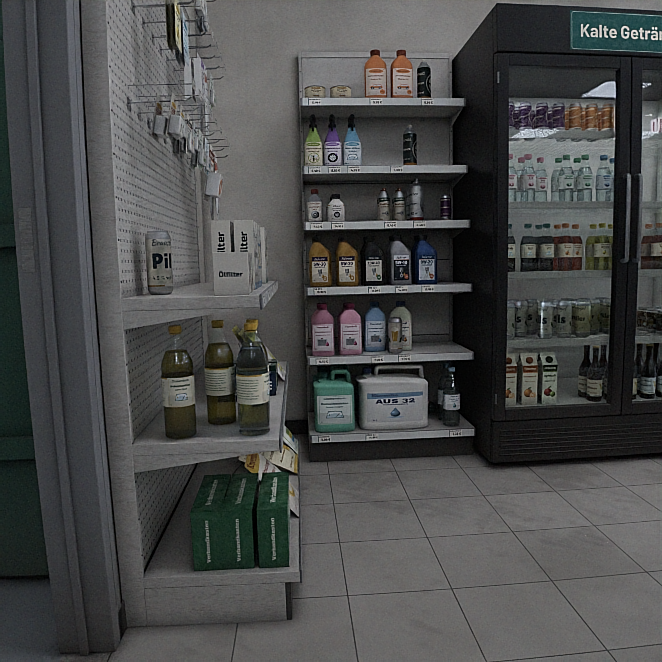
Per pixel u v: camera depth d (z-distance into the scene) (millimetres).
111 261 1269
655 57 2217
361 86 2731
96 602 1267
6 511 1552
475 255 2541
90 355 1218
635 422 2411
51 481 1225
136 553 1358
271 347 2922
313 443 2542
